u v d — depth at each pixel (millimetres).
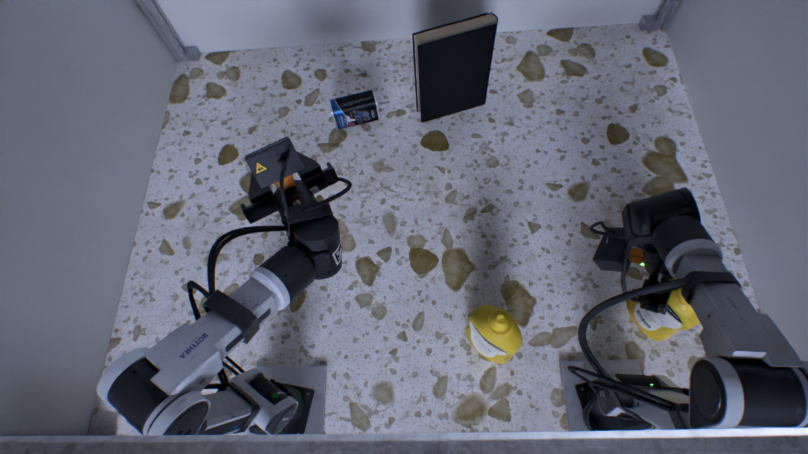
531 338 865
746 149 872
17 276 723
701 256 516
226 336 483
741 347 417
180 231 1019
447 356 864
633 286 890
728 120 921
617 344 848
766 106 816
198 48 1225
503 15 1138
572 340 858
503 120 1072
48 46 801
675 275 532
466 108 1087
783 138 780
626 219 615
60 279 809
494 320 698
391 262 949
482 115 1083
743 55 869
